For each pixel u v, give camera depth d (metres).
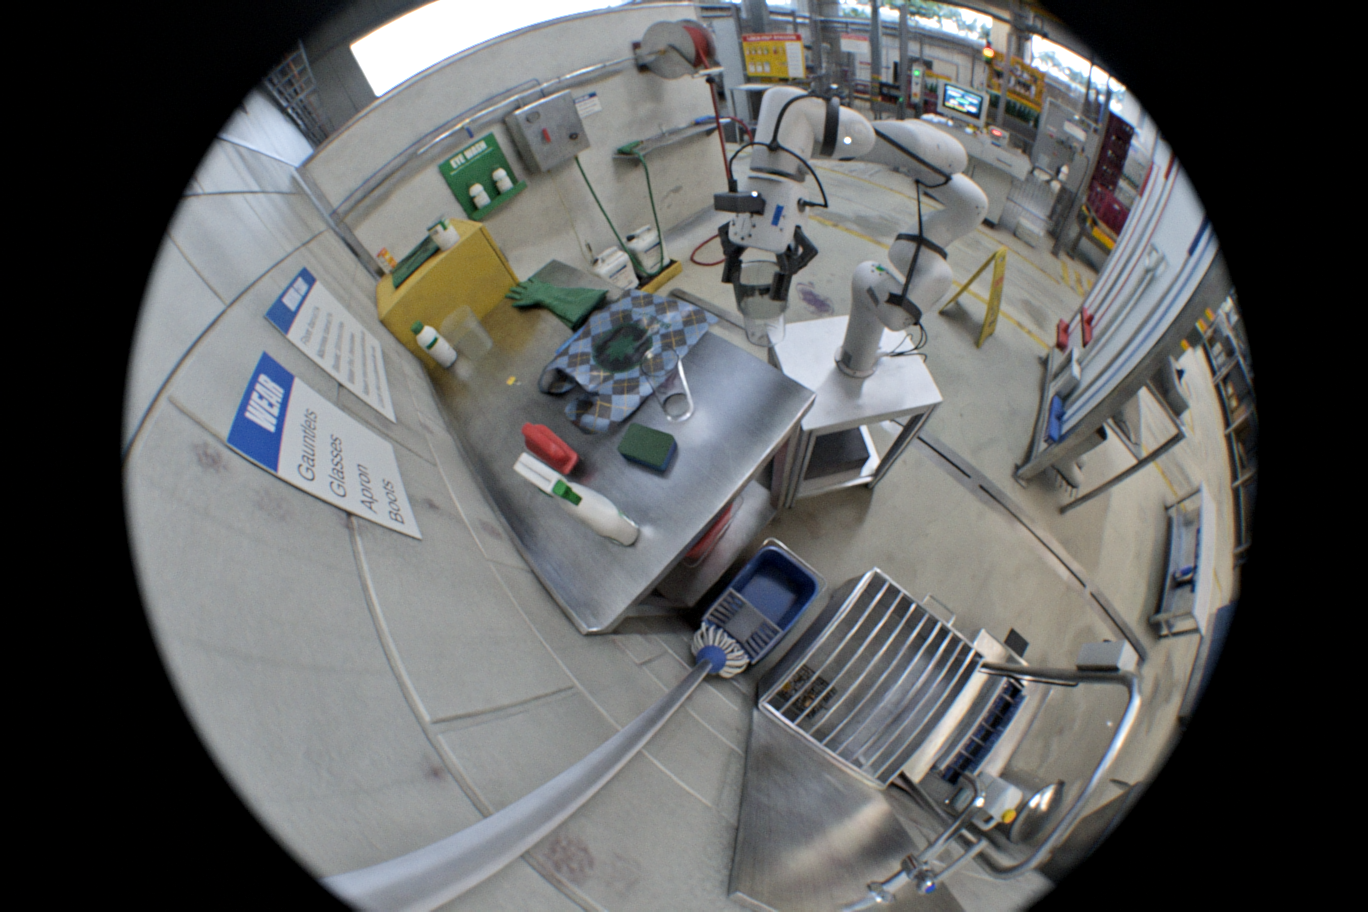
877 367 0.855
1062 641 0.824
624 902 0.082
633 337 0.799
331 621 0.127
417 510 0.359
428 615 0.236
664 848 0.158
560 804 0.108
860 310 0.686
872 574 0.815
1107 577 0.831
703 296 2.088
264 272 0.193
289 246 0.299
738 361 0.722
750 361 0.716
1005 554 1.120
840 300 1.894
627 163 1.669
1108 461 1.067
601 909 0.070
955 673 0.701
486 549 0.461
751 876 0.140
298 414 0.208
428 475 0.463
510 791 0.136
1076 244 1.633
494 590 0.385
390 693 0.131
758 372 0.701
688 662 0.777
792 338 0.942
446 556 0.345
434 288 0.843
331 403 0.294
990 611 1.039
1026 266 1.821
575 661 0.395
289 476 0.159
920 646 0.891
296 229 0.353
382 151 0.676
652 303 0.843
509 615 0.365
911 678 0.850
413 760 0.101
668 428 0.683
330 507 0.200
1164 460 0.832
